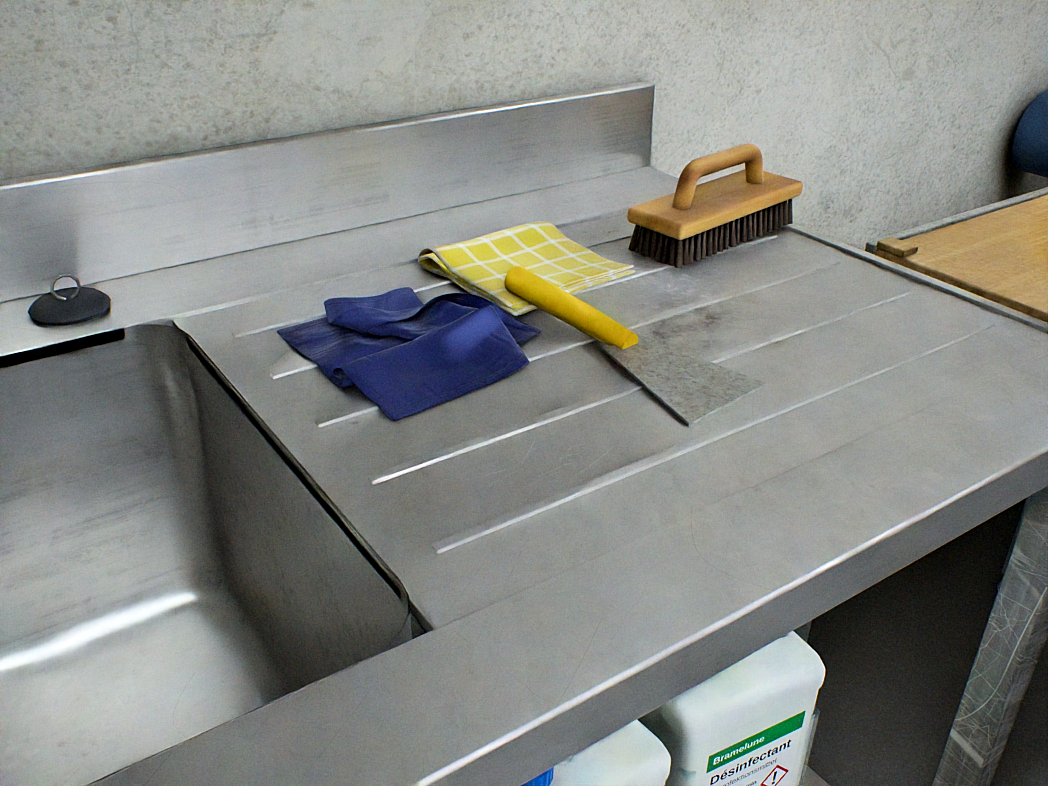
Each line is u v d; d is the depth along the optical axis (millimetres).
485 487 630
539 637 509
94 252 875
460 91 1040
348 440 676
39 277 857
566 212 1065
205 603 950
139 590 931
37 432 810
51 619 891
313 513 645
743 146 980
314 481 631
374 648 616
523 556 571
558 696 475
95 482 858
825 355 793
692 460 660
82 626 906
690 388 735
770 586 546
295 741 450
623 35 1129
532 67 1078
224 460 817
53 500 843
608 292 894
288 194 956
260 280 898
